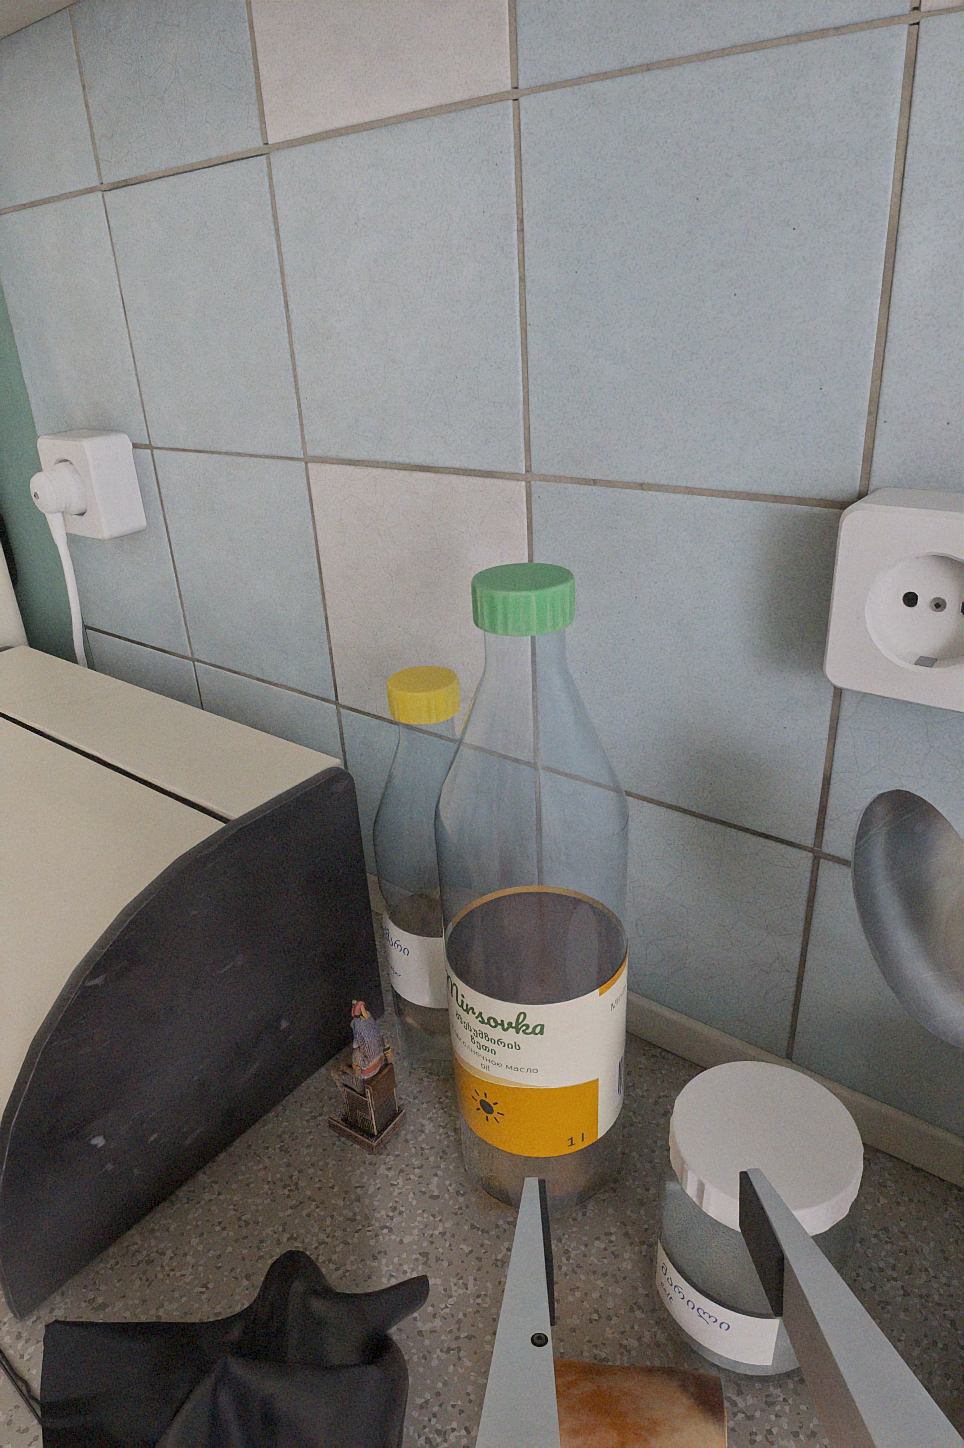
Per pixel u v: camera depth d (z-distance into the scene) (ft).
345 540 1.678
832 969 1.363
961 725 1.111
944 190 0.915
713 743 1.349
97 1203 1.301
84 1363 1.100
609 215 1.145
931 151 0.909
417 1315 1.230
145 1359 1.128
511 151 1.194
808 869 1.325
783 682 1.241
